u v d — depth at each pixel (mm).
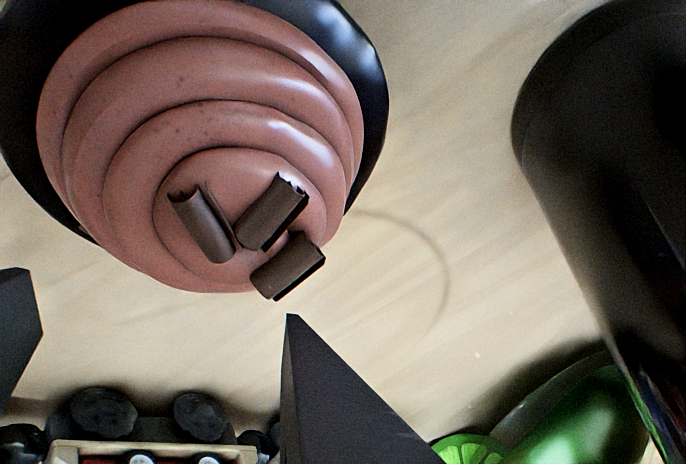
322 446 61
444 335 269
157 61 97
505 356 300
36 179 116
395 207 201
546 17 164
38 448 213
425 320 256
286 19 108
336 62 117
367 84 122
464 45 163
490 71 172
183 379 237
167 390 239
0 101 104
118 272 187
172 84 98
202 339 223
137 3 97
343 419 67
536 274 254
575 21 168
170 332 215
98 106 98
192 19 98
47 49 99
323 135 115
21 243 169
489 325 274
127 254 114
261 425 281
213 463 235
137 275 190
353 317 239
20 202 159
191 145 102
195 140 102
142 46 99
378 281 227
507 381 321
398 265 224
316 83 110
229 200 107
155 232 112
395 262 222
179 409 236
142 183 103
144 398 239
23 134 109
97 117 99
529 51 171
